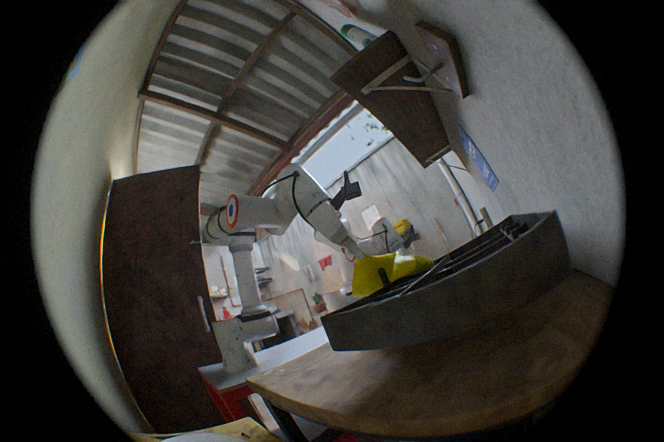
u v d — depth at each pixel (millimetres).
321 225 345
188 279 870
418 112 544
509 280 84
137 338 515
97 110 274
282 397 174
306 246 2976
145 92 842
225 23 777
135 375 359
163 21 397
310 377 231
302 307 2965
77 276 225
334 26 737
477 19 62
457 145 636
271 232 521
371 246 833
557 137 68
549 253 61
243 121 1714
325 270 2699
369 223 2303
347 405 129
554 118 59
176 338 664
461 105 300
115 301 529
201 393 545
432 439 59
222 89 1306
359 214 2406
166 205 983
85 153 286
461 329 105
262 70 1271
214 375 434
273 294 3515
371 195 2312
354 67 349
